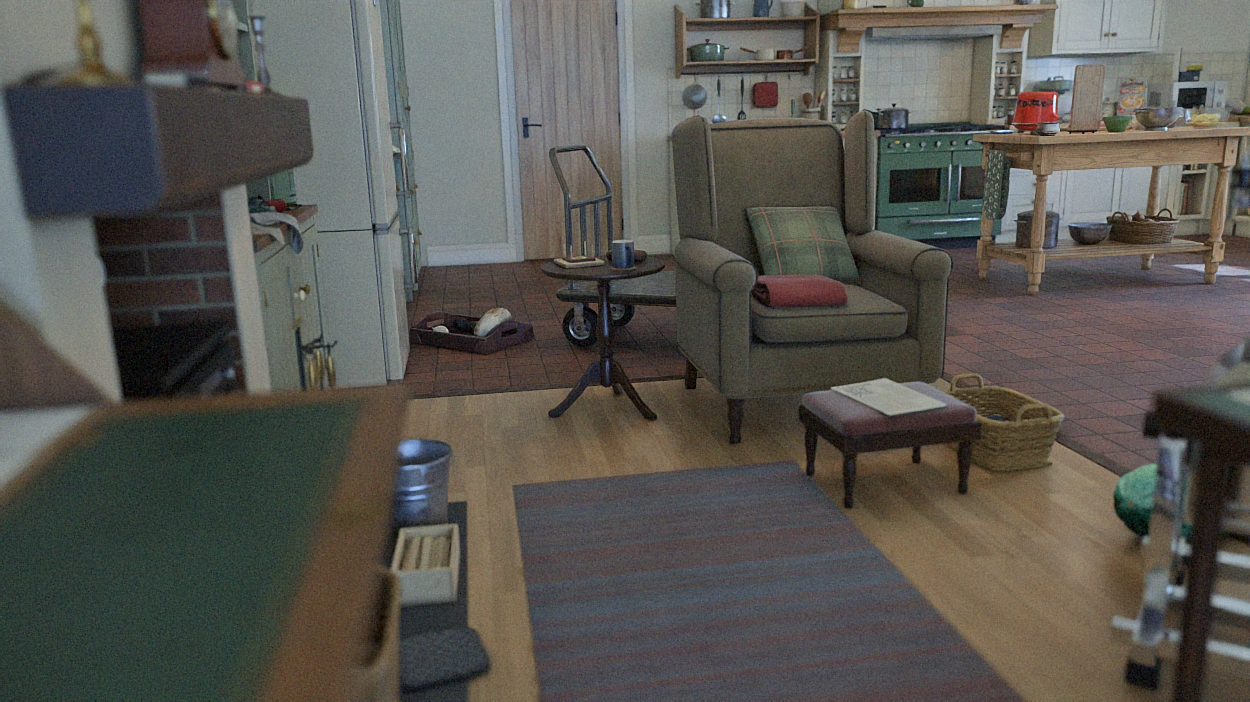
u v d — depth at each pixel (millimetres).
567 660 1993
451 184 7185
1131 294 5495
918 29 7071
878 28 7020
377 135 3727
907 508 2700
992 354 4299
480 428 3492
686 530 2587
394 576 1803
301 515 885
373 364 3932
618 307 5020
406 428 3517
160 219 2299
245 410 1208
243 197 2495
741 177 3694
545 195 7321
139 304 2337
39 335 1308
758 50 7162
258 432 1122
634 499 2802
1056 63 7738
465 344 4618
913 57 7533
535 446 3287
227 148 1624
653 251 7542
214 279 2351
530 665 1988
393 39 5555
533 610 2196
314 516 881
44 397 1232
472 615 2193
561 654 2016
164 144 1288
